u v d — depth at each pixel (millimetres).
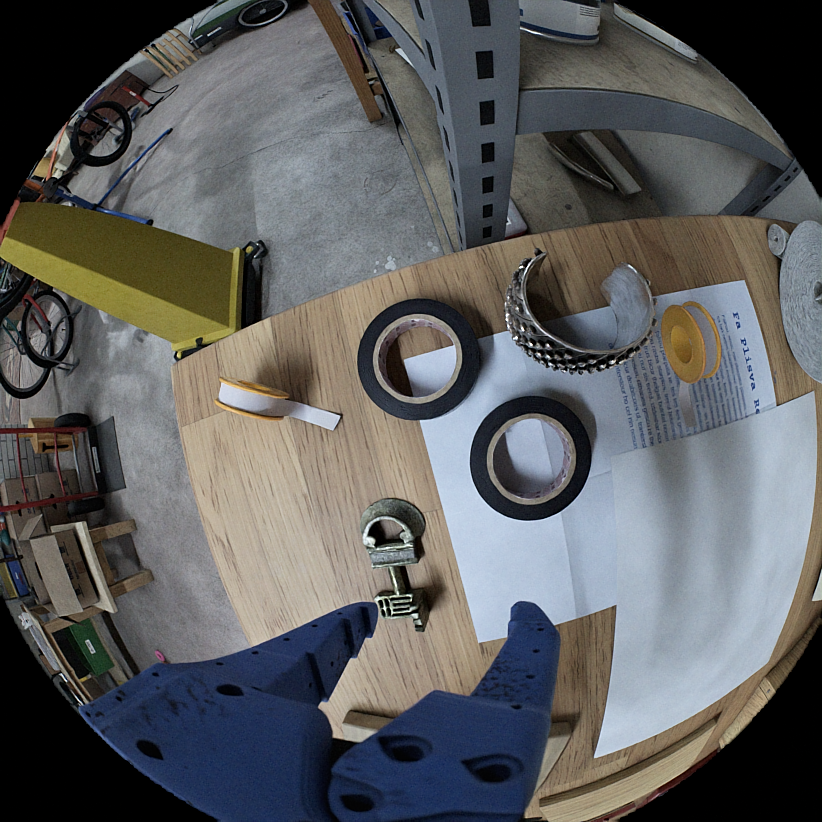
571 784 166
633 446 173
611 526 174
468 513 187
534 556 181
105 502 1337
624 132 483
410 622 192
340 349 199
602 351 134
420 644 191
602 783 151
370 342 181
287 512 204
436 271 191
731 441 160
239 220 1201
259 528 207
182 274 814
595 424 177
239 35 1359
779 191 166
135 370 1285
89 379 1365
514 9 64
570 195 519
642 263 172
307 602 202
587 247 178
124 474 1299
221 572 213
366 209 1116
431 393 190
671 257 169
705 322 131
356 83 882
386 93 839
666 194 471
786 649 123
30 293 1370
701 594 161
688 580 163
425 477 191
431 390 190
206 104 1304
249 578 209
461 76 113
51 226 344
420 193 1088
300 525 202
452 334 174
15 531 768
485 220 271
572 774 167
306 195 1155
